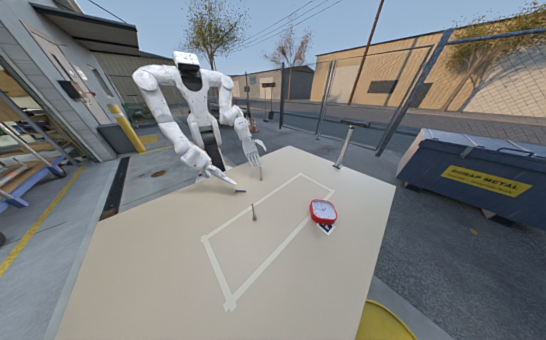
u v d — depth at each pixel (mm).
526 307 751
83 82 2665
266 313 308
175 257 413
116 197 1564
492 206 1250
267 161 987
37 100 1726
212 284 355
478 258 988
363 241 459
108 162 2342
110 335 277
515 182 1108
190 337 277
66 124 1914
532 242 1089
